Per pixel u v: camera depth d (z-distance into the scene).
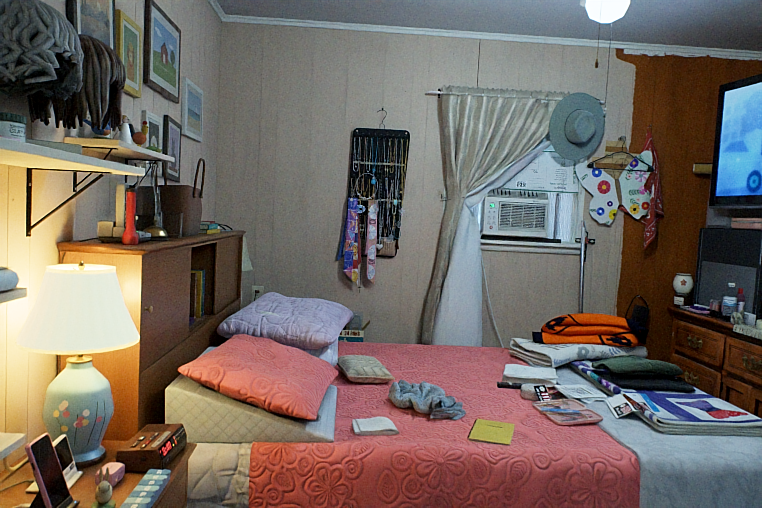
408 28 3.552
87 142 1.676
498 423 2.066
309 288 3.658
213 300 2.973
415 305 3.698
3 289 1.044
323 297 3.666
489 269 3.707
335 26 3.547
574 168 3.701
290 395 1.807
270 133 3.583
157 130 2.415
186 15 2.809
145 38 2.260
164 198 2.234
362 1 3.170
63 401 1.432
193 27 2.938
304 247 3.639
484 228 3.597
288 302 2.860
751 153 3.192
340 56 3.572
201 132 3.107
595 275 3.742
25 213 1.494
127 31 2.051
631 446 1.886
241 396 1.800
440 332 3.519
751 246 3.667
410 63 3.596
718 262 3.688
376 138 3.577
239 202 3.601
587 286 3.744
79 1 1.688
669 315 3.783
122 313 1.485
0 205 1.386
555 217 3.769
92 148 1.796
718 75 3.694
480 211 3.726
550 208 3.775
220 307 2.842
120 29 1.986
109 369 1.684
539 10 3.167
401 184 3.620
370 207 3.582
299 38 3.553
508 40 3.606
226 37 3.532
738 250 3.417
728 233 3.680
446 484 1.772
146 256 1.710
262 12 3.431
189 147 2.970
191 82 2.877
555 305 3.742
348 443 1.814
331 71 3.576
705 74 3.690
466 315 3.518
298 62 3.562
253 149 3.584
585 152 3.588
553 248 3.696
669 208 3.736
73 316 1.395
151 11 2.276
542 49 3.629
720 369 3.244
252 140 3.580
